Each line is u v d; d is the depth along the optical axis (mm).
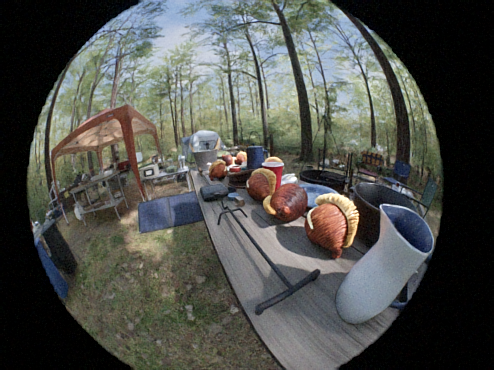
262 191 418
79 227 1243
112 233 1336
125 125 1572
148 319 418
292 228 310
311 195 469
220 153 8419
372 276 58
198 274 921
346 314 62
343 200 188
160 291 699
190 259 1084
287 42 3025
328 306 101
